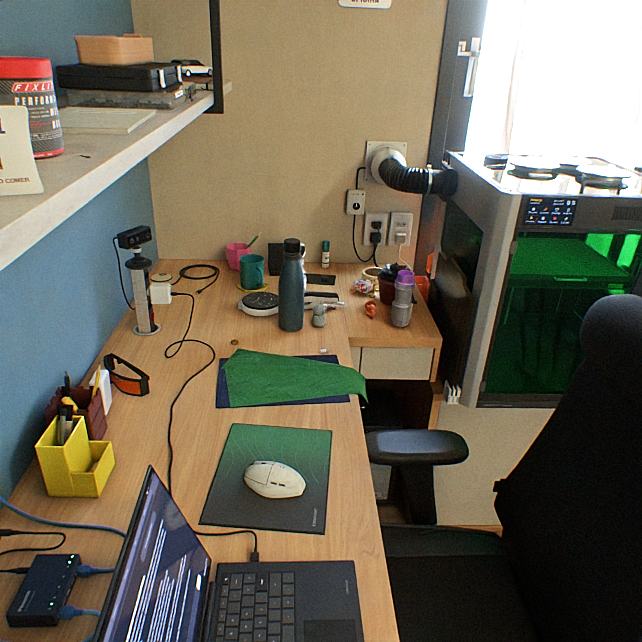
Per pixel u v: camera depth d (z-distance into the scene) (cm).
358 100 173.1
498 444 170.5
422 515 126.9
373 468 188.7
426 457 114.2
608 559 82.1
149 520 67.6
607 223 126.9
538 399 150.7
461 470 175.2
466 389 149.5
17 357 96.3
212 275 183.3
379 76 170.0
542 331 182.2
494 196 128.6
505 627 102.1
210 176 182.8
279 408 119.4
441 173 158.5
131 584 59.8
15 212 40.9
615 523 82.8
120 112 86.4
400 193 187.9
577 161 152.0
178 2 158.6
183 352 138.7
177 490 96.8
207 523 90.1
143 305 142.6
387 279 164.9
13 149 43.2
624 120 171.5
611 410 88.5
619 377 75.7
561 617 88.8
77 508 92.3
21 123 42.9
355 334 150.9
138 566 62.2
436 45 166.5
